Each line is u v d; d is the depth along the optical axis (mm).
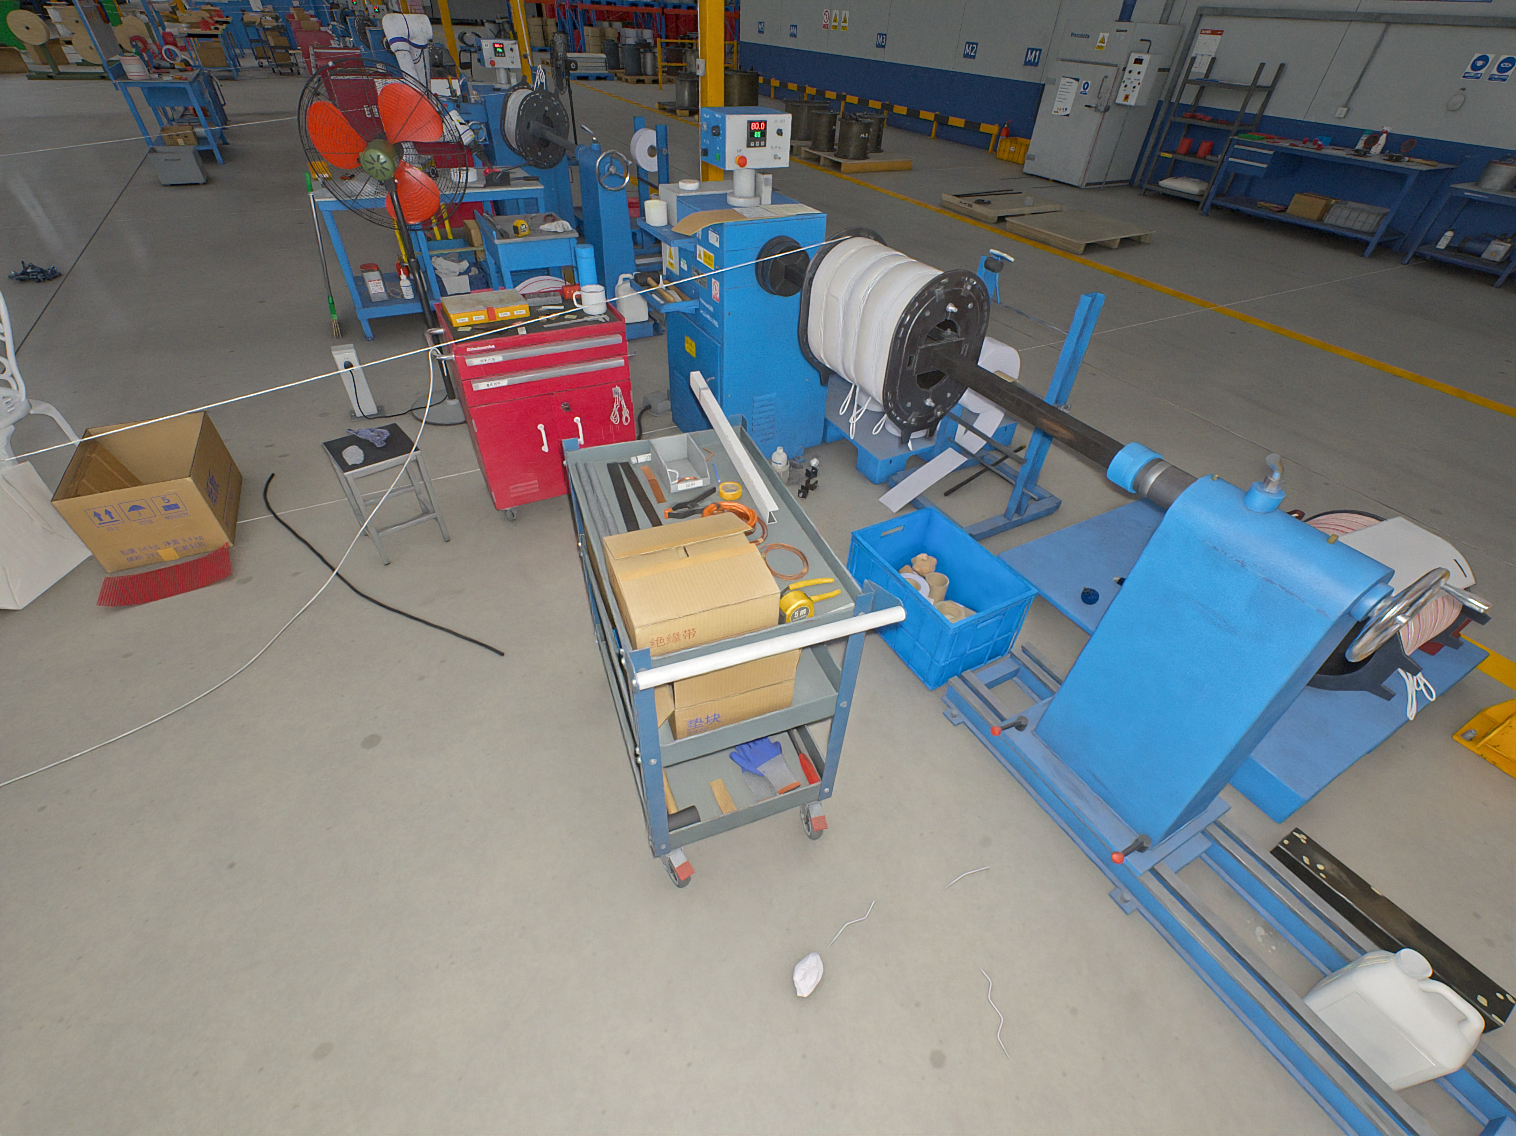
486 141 4679
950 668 2206
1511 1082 1382
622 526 1496
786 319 2824
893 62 12625
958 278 1875
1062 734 1863
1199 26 8238
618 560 1235
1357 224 7075
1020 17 10199
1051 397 2545
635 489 1602
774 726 1429
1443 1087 1445
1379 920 1658
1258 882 1707
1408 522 2175
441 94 5508
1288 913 1660
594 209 4116
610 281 4305
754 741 1821
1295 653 1283
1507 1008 1520
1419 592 1113
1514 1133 1343
